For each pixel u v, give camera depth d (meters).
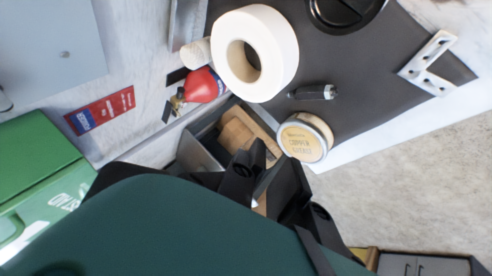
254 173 0.090
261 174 0.092
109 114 0.500
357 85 0.306
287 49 0.302
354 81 0.306
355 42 0.277
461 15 0.208
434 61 0.238
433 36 0.226
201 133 1.548
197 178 0.070
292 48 0.311
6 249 0.356
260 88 0.355
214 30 0.342
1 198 0.280
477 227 1.189
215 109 1.297
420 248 1.541
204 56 0.402
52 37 0.246
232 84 0.395
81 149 0.531
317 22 0.244
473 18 0.205
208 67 0.609
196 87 0.576
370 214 1.657
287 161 0.125
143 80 0.504
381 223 1.640
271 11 0.304
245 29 0.302
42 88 0.286
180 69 0.588
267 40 0.290
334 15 0.237
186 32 0.442
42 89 0.287
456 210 1.207
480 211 1.128
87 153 0.567
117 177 0.059
